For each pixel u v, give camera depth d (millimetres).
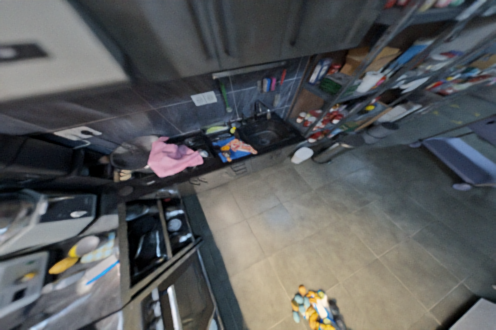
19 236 464
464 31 927
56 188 651
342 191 1578
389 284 1107
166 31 307
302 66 827
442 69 1073
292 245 1271
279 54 468
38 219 502
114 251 599
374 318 999
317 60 835
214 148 864
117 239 626
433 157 1853
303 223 1381
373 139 1855
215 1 292
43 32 195
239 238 1308
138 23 280
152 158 695
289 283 1116
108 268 552
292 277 1137
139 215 901
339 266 1177
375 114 1564
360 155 1883
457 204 1479
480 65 1669
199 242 1241
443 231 1328
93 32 226
